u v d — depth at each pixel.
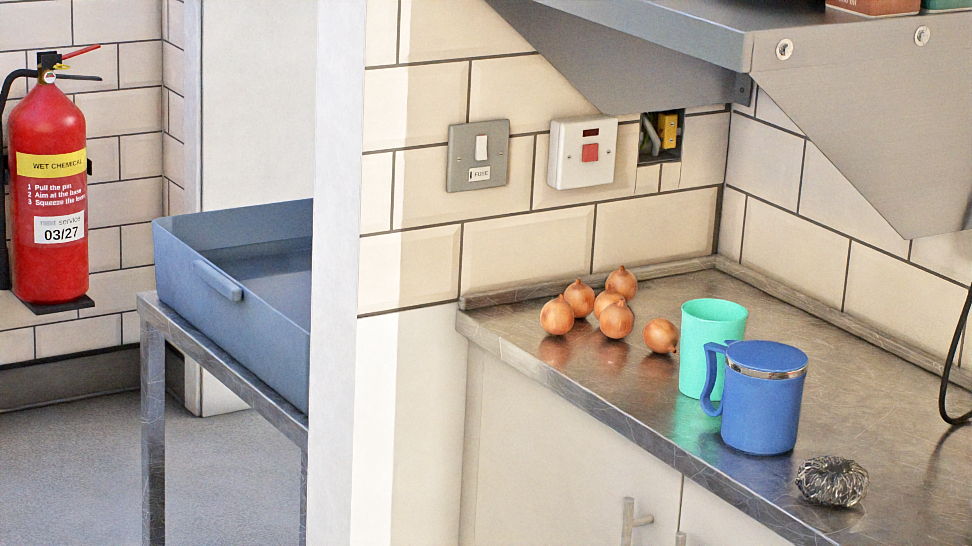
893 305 2.345
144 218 4.283
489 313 2.401
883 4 1.892
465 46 2.301
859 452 2.056
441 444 2.468
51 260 3.997
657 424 2.099
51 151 3.921
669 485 2.106
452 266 2.391
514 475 2.383
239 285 2.674
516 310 2.416
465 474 2.491
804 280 2.479
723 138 2.565
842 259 2.414
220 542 3.710
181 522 3.781
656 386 2.202
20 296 4.041
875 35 1.892
